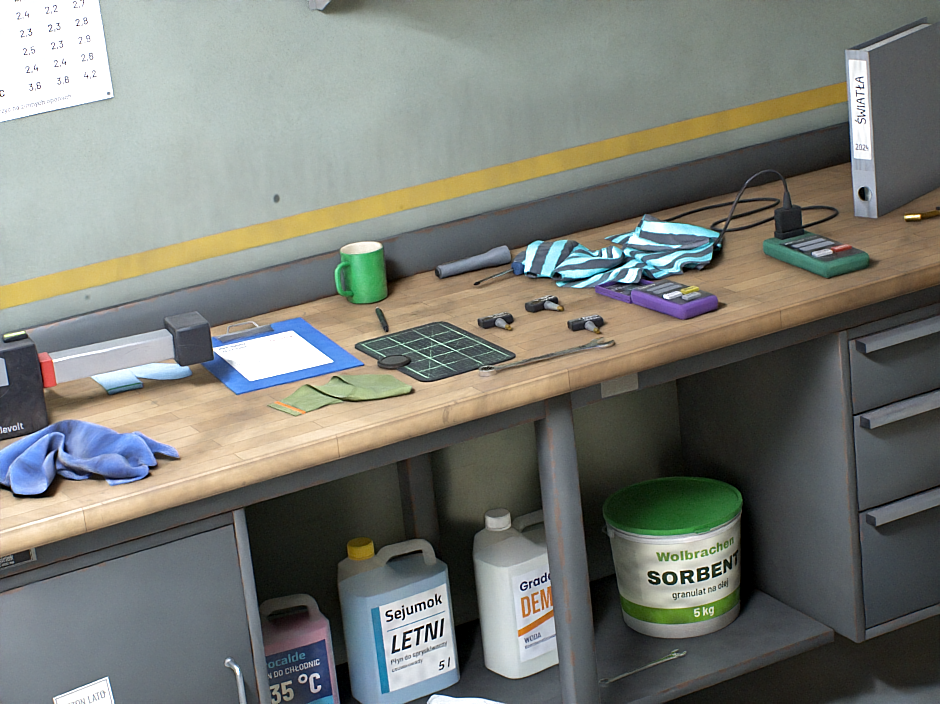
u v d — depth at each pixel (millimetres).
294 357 4328
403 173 4689
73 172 4374
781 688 4969
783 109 5075
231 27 4454
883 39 4784
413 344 4330
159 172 4452
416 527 4770
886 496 4594
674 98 4943
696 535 4625
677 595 4668
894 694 4896
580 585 4301
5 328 4380
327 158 4605
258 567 4735
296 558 4770
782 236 4588
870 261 4516
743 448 4824
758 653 4613
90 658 3887
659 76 4914
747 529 4883
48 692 3865
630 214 4927
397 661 4535
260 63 4497
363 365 4261
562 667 4367
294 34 4516
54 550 3815
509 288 4586
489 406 4079
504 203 4810
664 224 4681
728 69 4989
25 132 4315
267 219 4575
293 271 4599
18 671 3833
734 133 5031
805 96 5094
